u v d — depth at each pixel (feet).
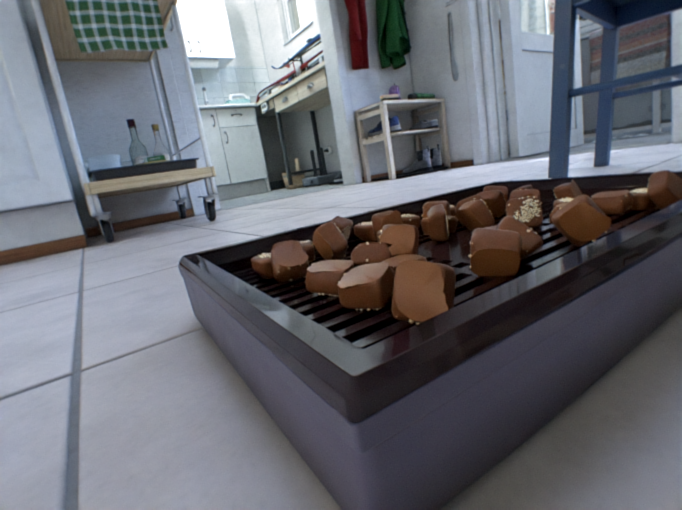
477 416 0.376
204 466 0.510
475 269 0.729
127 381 0.793
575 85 9.103
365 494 0.320
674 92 5.297
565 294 0.441
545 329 0.421
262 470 0.487
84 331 1.173
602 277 0.484
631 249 0.536
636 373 0.552
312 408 0.364
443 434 0.351
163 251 2.673
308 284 0.760
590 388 0.538
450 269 0.540
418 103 7.891
